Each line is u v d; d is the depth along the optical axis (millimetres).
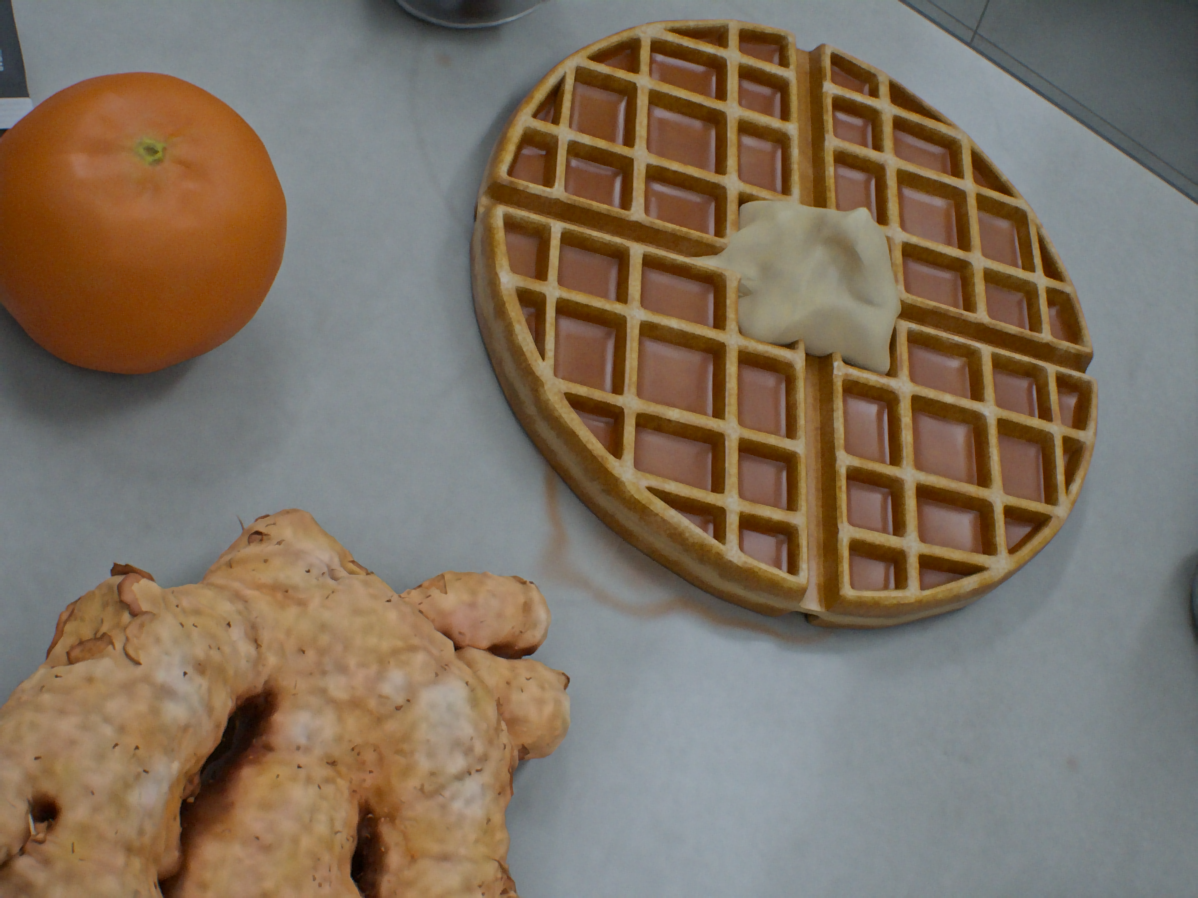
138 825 269
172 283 330
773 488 402
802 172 458
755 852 368
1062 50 1835
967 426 435
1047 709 418
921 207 468
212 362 373
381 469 377
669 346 409
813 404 421
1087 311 493
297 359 382
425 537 373
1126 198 526
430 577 369
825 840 377
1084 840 404
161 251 327
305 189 405
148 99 336
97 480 349
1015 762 407
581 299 399
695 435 397
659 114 445
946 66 521
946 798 394
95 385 359
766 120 452
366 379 387
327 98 420
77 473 348
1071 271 499
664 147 440
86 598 293
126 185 326
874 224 414
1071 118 534
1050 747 413
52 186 322
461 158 428
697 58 458
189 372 370
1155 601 450
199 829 295
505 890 324
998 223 478
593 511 392
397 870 311
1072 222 510
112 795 267
